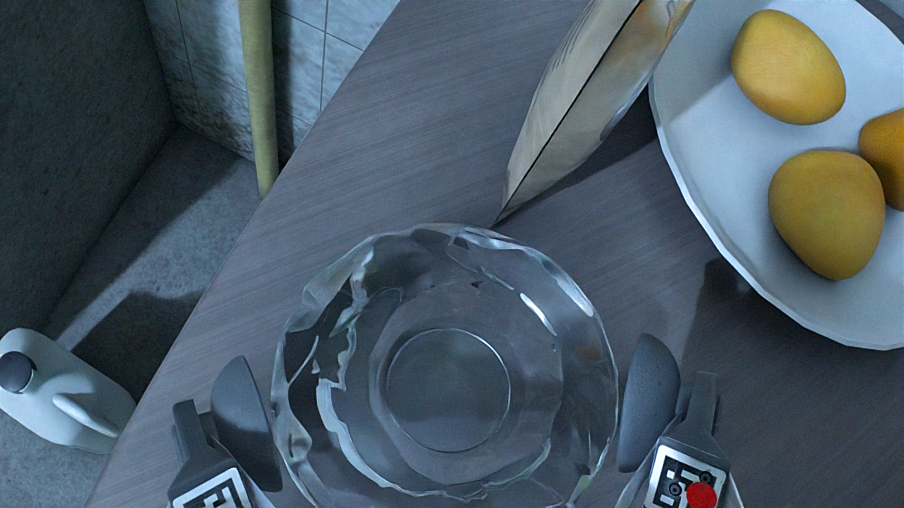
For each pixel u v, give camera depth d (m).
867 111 0.330
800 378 0.271
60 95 0.701
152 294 0.959
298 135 0.904
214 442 0.177
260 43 0.673
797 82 0.284
